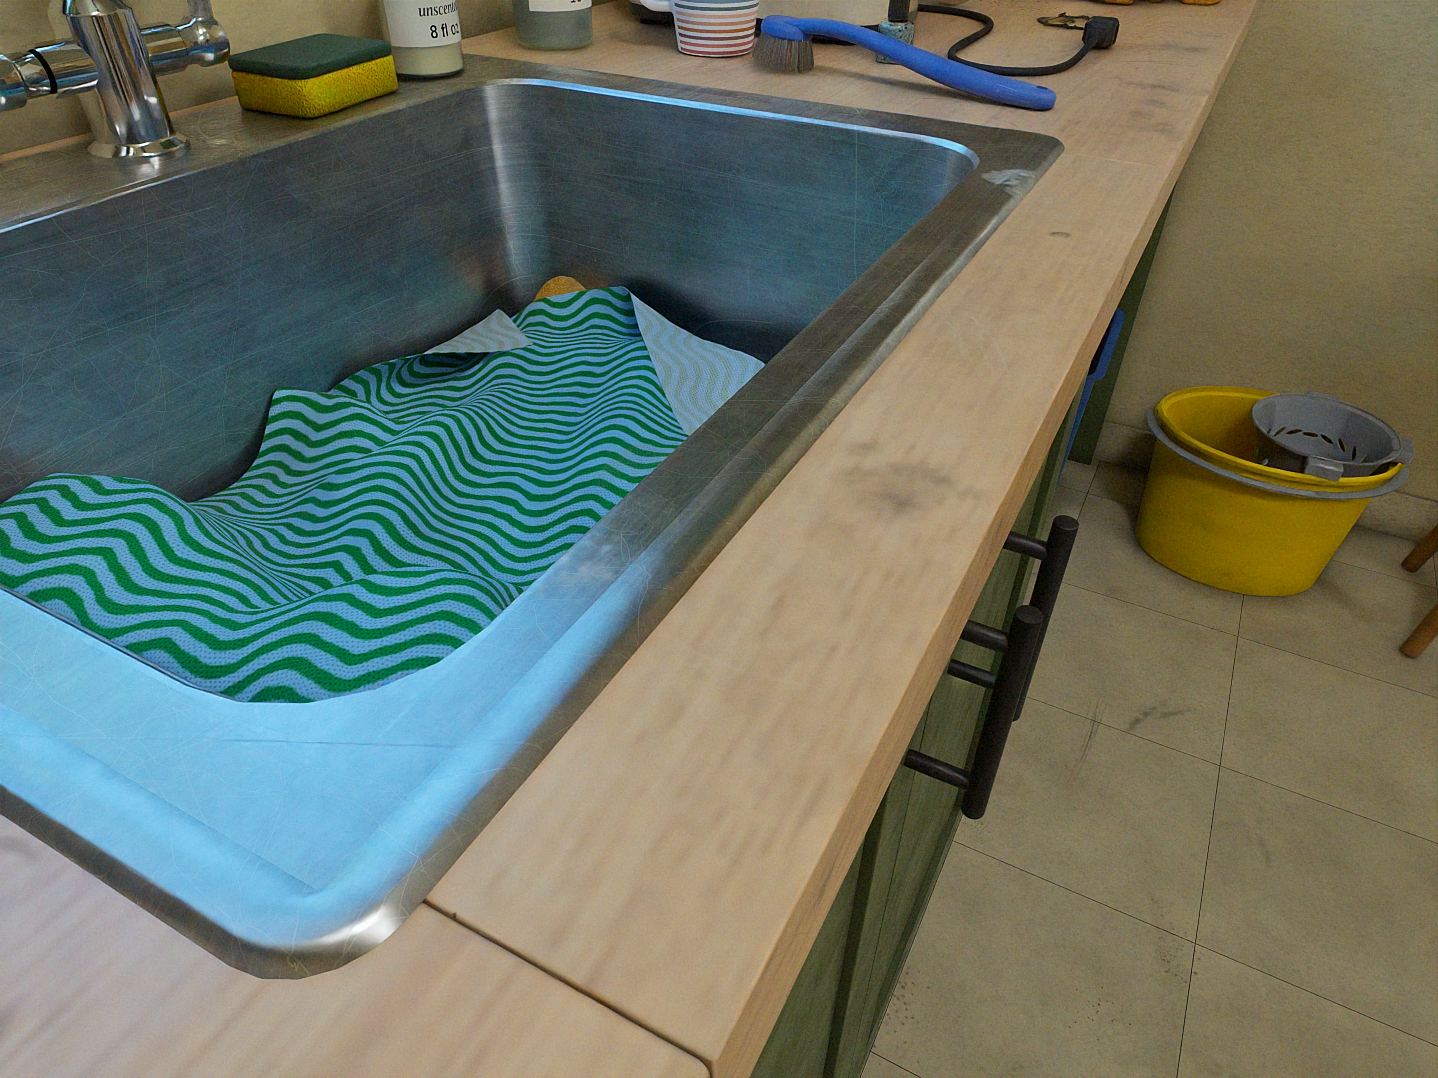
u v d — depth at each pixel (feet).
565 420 2.157
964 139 1.966
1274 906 3.858
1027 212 1.638
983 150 1.906
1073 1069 3.348
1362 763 4.445
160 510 1.428
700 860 0.625
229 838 0.624
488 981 0.559
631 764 0.686
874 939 2.042
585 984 0.559
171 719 0.704
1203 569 5.406
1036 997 3.549
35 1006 0.544
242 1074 0.516
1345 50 4.690
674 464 0.984
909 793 1.780
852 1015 2.123
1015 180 1.736
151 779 0.661
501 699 0.724
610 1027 0.539
